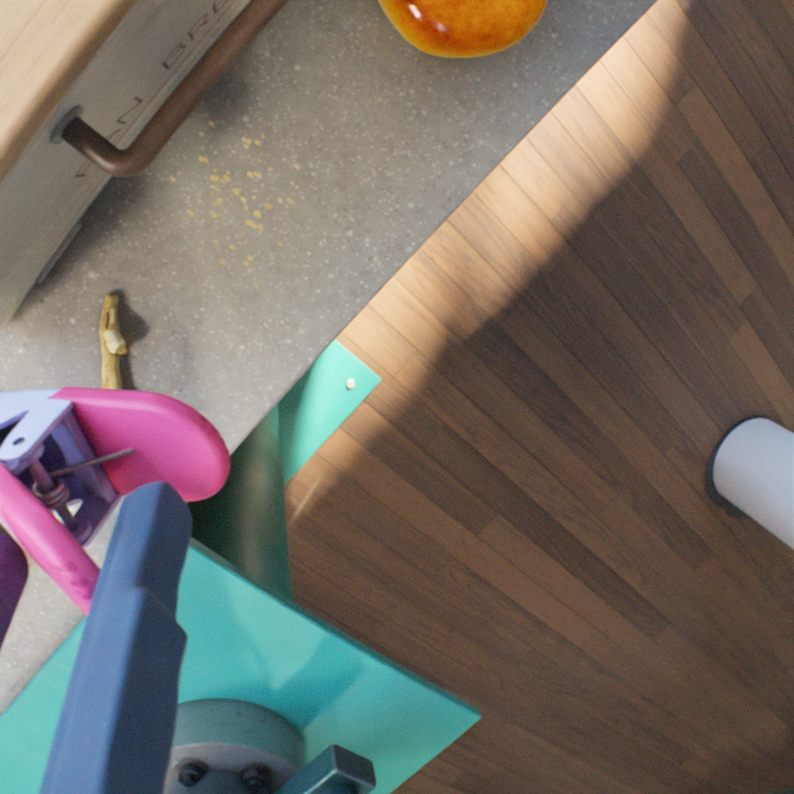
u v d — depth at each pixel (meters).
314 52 0.344
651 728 2.038
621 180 1.358
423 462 1.494
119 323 0.373
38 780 0.456
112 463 0.174
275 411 1.159
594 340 1.476
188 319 0.381
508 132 0.380
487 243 1.349
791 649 2.068
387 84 0.358
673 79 1.301
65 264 0.355
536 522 1.619
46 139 0.196
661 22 1.253
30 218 0.246
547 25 0.362
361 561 1.554
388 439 1.457
